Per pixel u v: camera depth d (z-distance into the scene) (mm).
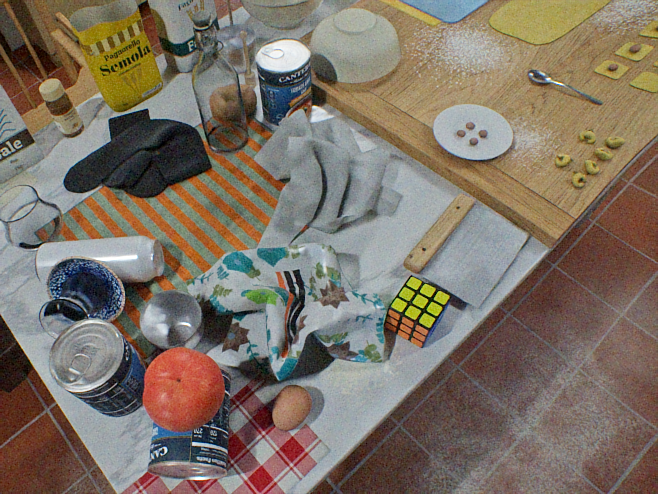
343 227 740
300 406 574
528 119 776
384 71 855
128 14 854
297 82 781
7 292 750
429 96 823
